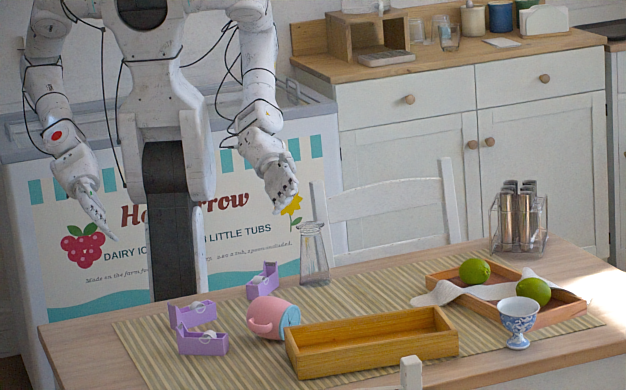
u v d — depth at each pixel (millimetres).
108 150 4027
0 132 4196
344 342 2636
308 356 2488
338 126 4484
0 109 4534
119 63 4635
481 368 2504
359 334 2651
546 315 2657
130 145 3289
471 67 4600
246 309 2878
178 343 2660
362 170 4560
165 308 2927
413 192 3341
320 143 4256
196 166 3295
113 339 2777
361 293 2918
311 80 4672
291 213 4279
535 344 2591
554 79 4722
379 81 4495
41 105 3350
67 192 3180
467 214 4732
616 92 4866
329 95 4511
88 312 4126
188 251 3342
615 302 2767
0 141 4078
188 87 3307
